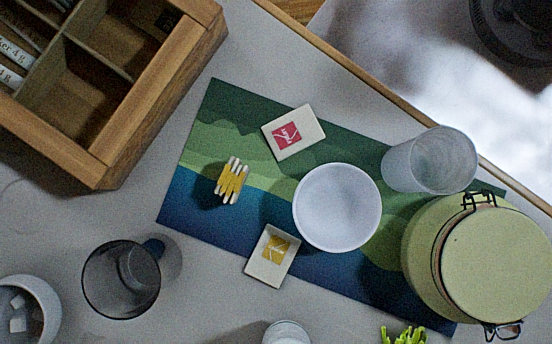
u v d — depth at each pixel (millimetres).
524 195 689
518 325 568
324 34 830
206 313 684
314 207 678
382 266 683
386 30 830
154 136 680
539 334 683
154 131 666
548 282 561
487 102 827
